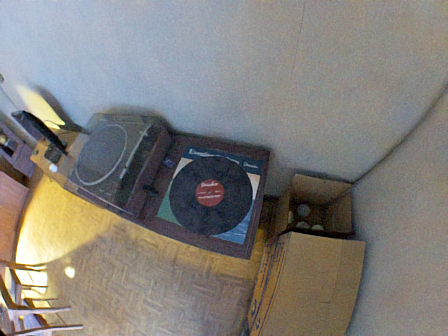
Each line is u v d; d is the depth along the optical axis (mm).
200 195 577
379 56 246
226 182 598
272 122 571
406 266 253
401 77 252
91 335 551
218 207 553
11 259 669
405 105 307
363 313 321
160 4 273
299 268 467
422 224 252
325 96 415
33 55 362
